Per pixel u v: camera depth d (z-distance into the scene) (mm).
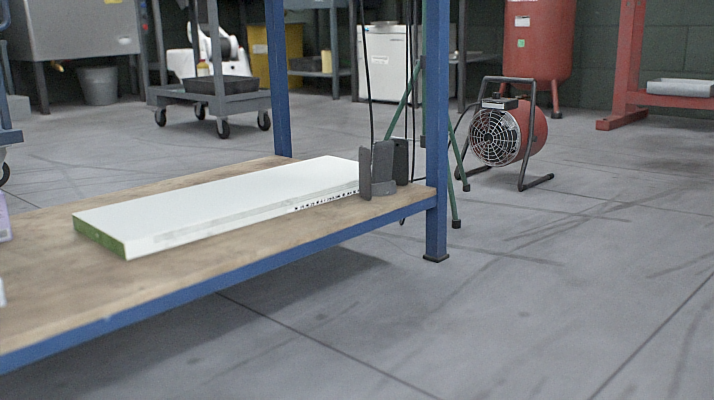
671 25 3491
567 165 2584
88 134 3566
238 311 1408
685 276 1519
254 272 1208
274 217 1398
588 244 1737
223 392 1110
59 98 4941
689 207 2020
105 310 999
